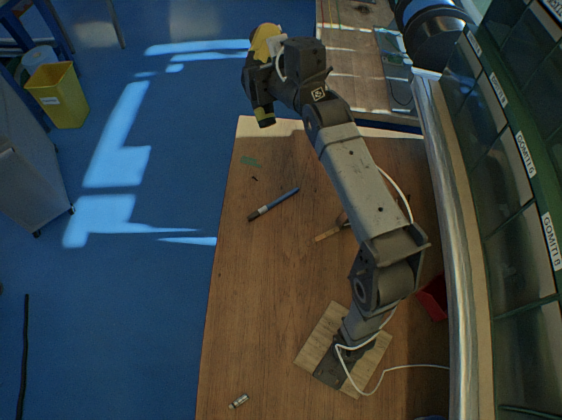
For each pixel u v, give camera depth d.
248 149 1.018
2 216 1.795
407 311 0.813
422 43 0.954
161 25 2.808
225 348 0.750
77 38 2.741
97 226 1.821
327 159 0.456
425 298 0.789
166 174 2.013
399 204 0.959
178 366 1.507
